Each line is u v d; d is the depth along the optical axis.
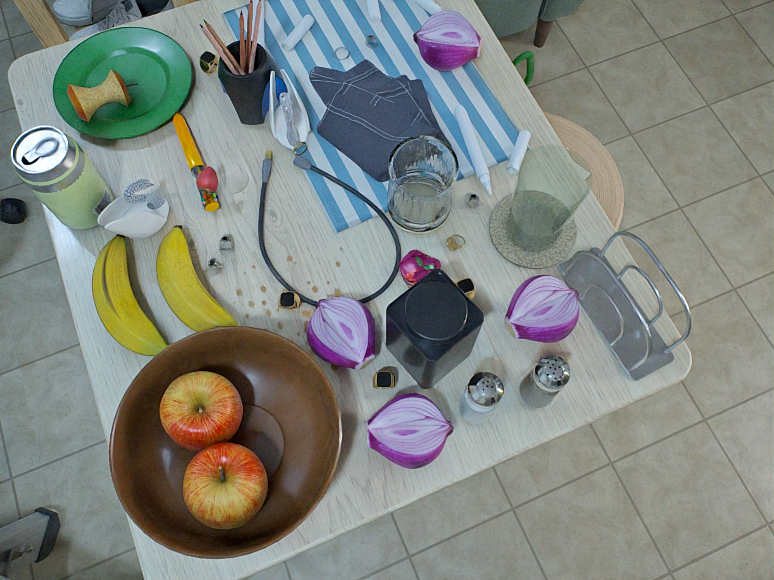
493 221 0.781
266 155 0.809
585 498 1.384
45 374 1.474
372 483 0.676
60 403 1.451
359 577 1.326
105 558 1.337
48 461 1.406
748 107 1.749
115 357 0.723
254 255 0.768
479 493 1.387
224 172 0.809
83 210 0.735
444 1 0.910
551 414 0.703
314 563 1.335
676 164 1.683
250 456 0.613
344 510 0.666
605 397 0.710
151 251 0.770
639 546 1.351
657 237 1.608
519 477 1.399
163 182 0.803
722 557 1.344
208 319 0.699
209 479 0.596
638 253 1.592
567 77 1.781
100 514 1.367
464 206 0.794
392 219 0.779
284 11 0.899
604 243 0.777
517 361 0.724
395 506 0.668
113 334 0.703
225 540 0.626
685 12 1.866
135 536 0.656
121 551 1.342
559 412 0.704
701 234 1.611
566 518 1.370
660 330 0.738
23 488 1.385
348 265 0.765
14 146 0.678
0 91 1.753
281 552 0.651
